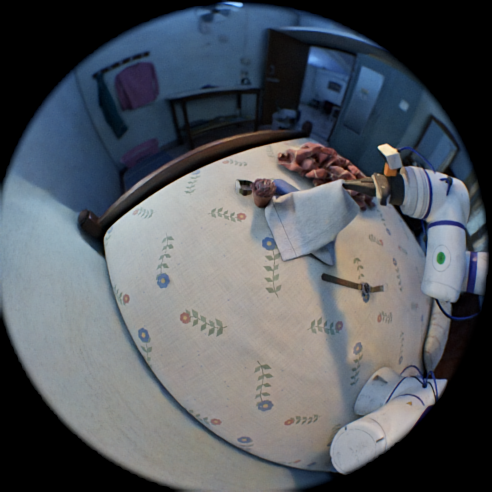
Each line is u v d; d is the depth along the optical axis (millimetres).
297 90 1371
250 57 699
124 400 115
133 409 111
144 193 469
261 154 568
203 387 223
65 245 208
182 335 275
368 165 1266
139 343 258
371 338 254
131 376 200
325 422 144
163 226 394
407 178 101
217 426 165
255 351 266
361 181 193
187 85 870
